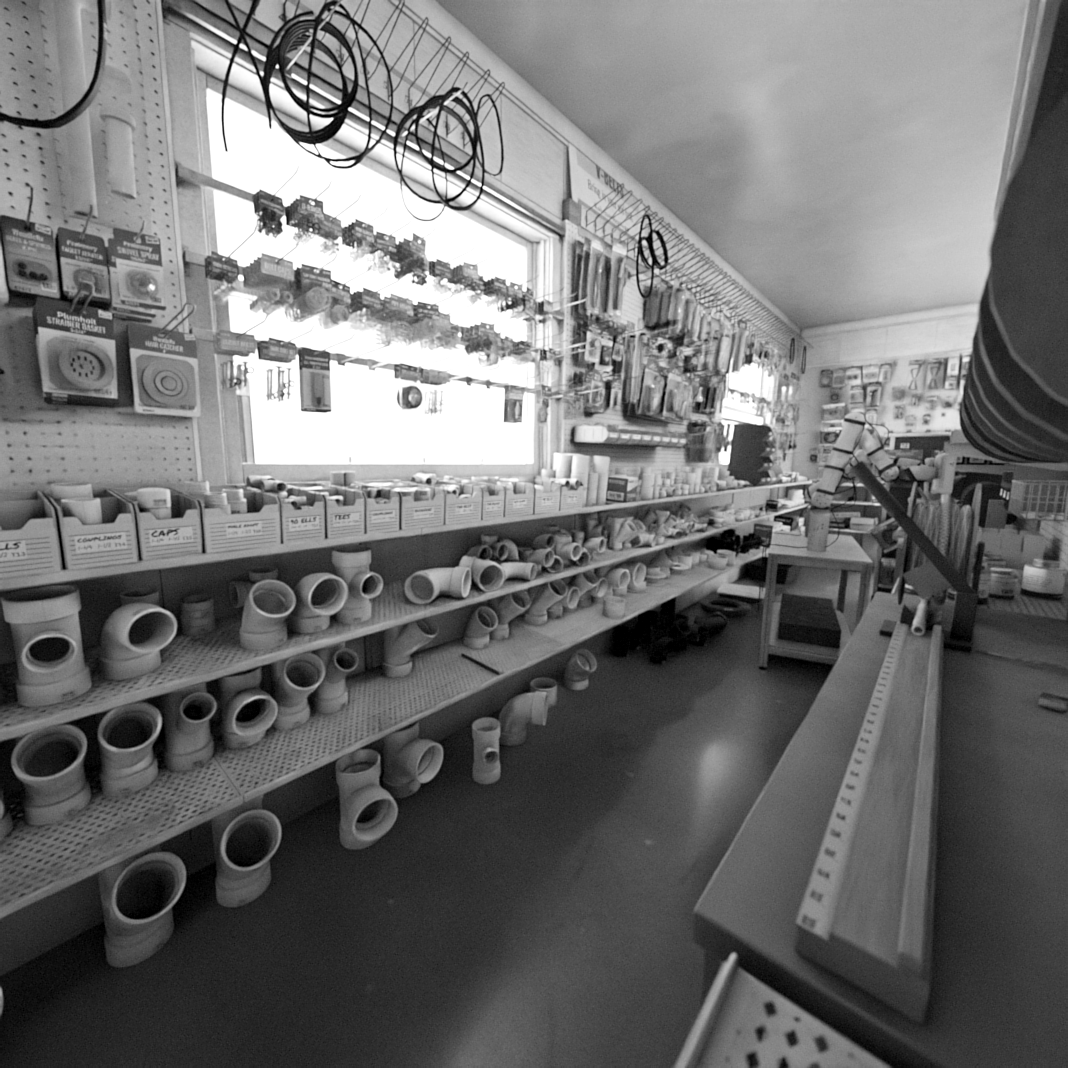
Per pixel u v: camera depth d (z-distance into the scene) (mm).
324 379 1346
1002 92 1937
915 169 2464
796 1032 287
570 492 1917
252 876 1241
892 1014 288
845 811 416
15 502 862
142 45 1031
